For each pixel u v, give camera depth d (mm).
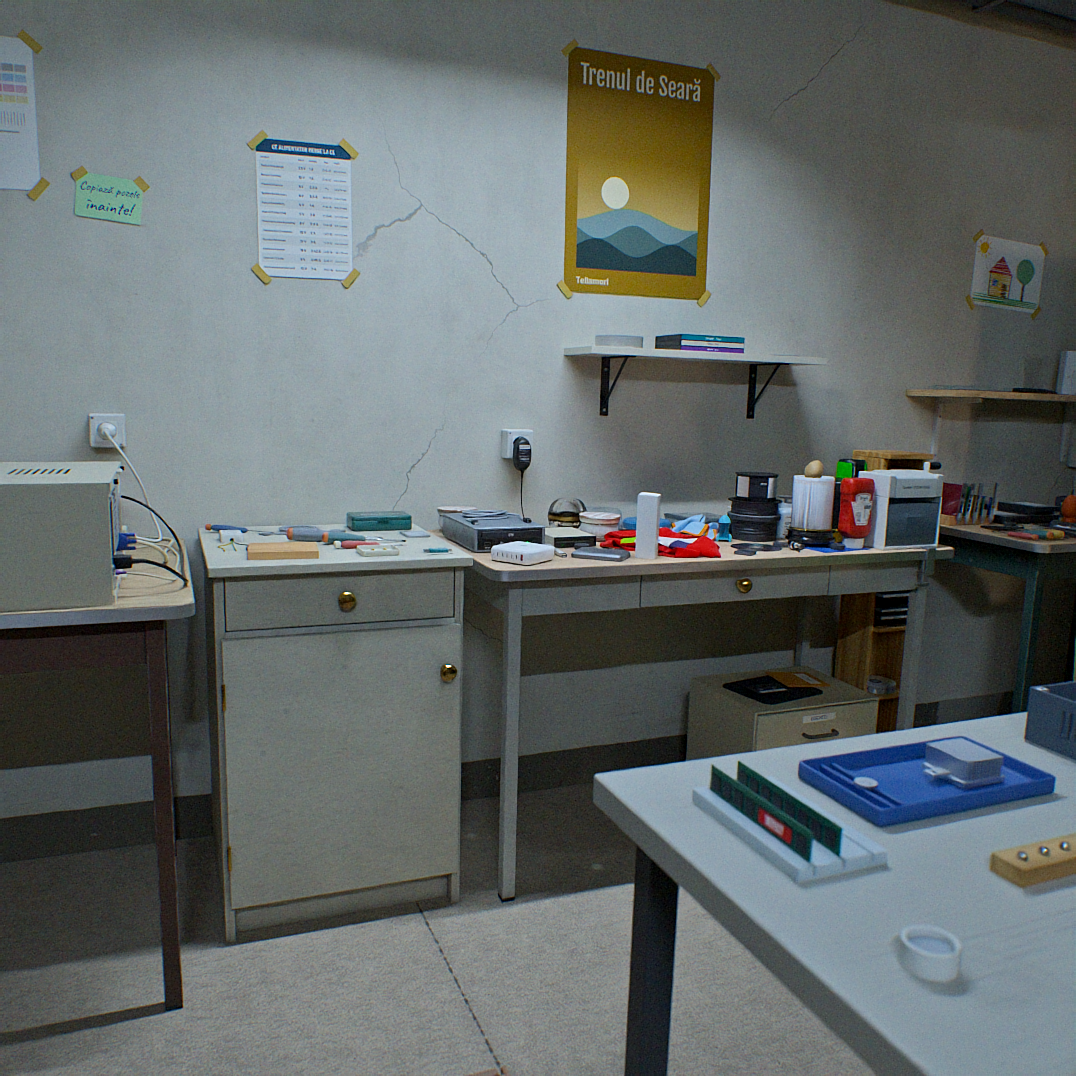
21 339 1938
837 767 837
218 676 1735
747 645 2767
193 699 2192
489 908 1979
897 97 2655
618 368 2464
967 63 2728
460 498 2359
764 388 2570
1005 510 2901
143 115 1954
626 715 2649
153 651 1508
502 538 2024
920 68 2668
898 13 2611
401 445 2280
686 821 744
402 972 1749
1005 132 2823
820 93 2558
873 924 601
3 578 1381
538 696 2533
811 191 2597
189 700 2189
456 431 2326
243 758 1757
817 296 2661
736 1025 1624
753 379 2621
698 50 2402
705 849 698
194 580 2149
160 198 1993
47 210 1917
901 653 2753
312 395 2181
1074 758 883
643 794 792
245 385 2122
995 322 2928
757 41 2461
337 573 1788
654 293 2465
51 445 1992
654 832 730
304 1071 1481
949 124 2739
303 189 2097
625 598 1999
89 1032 1550
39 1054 1492
